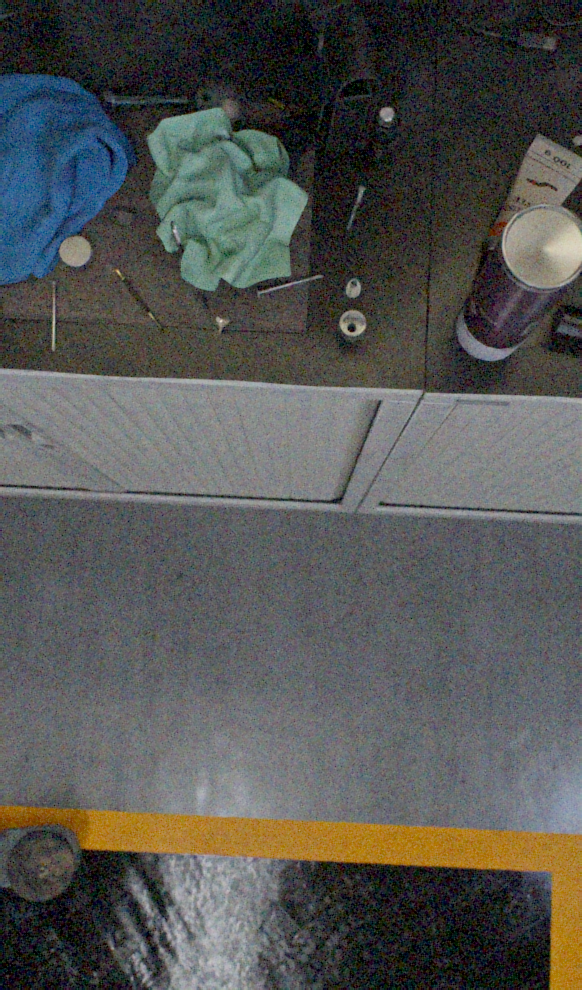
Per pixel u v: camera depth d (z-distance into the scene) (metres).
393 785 1.851
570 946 1.814
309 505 1.843
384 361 0.855
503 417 1.011
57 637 1.884
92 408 1.071
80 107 0.837
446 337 0.858
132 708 1.868
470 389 0.852
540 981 1.806
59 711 1.866
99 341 0.857
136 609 1.892
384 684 1.875
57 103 0.834
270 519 1.915
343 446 1.238
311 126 0.880
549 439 1.121
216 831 1.839
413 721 1.866
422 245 0.869
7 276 0.851
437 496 1.698
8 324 0.858
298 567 1.903
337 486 1.659
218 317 0.845
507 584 1.900
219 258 0.860
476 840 1.838
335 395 0.876
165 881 1.827
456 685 1.875
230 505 1.884
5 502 1.917
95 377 0.858
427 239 0.869
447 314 0.861
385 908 1.822
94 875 1.828
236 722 1.865
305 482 1.608
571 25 0.894
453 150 0.880
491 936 1.816
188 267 0.831
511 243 0.665
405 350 0.856
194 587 1.897
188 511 1.916
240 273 0.823
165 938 1.814
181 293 0.860
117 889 1.825
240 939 1.814
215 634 1.886
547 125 0.884
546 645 1.885
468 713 1.868
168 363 0.854
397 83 0.888
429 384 0.853
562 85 0.889
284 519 1.915
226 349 0.856
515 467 1.331
